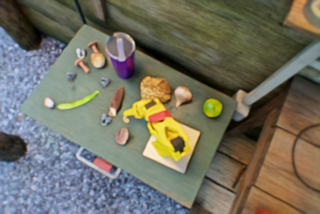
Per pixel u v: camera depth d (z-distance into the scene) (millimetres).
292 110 615
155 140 758
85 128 779
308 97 628
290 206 543
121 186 1313
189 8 665
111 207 1276
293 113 613
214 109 759
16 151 1260
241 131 1061
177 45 858
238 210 555
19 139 1316
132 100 816
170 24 760
